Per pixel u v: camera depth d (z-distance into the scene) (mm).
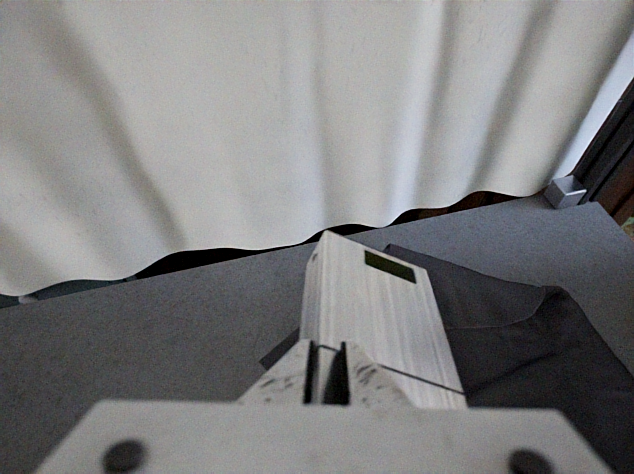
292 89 446
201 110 433
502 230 663
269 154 497
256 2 368
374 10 402
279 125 471
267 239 616
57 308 568
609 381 508
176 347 537
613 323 568
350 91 472
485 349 541
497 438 71
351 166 565
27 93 381
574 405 499
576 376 519
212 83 409
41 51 368
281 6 379
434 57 473
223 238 615
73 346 536
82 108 419
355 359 143
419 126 547
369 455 67
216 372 519
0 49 349
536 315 571
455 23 446
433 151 589
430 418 76
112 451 65
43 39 363
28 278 563
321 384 142
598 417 490
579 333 536
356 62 444
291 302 579
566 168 717
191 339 544
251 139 473
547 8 473
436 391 163
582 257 633
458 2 429
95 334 546
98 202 495
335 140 526
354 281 200
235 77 411
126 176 498
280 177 529
